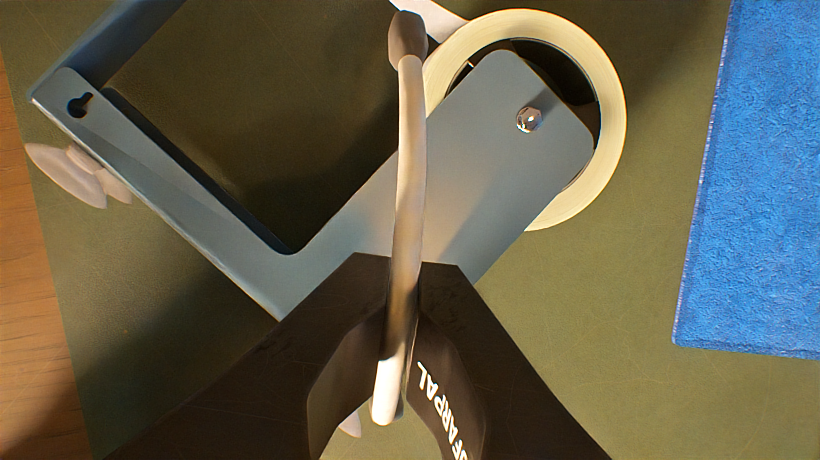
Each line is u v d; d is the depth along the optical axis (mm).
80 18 264
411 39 189
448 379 137
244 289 227
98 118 216
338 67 276
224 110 274
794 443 316
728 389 310
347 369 139
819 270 304
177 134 273
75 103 251
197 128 274
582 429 117
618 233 295
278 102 275
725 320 302
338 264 230
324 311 138
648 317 302
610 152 248
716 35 289
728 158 293
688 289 299
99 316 279
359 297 144
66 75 213
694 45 288
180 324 283
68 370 281
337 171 281
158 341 283
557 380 301
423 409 148
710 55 289
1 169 269
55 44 265
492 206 237
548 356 300
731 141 292
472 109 233
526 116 232
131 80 269
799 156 296
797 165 297
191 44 269
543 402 122
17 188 270
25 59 264
